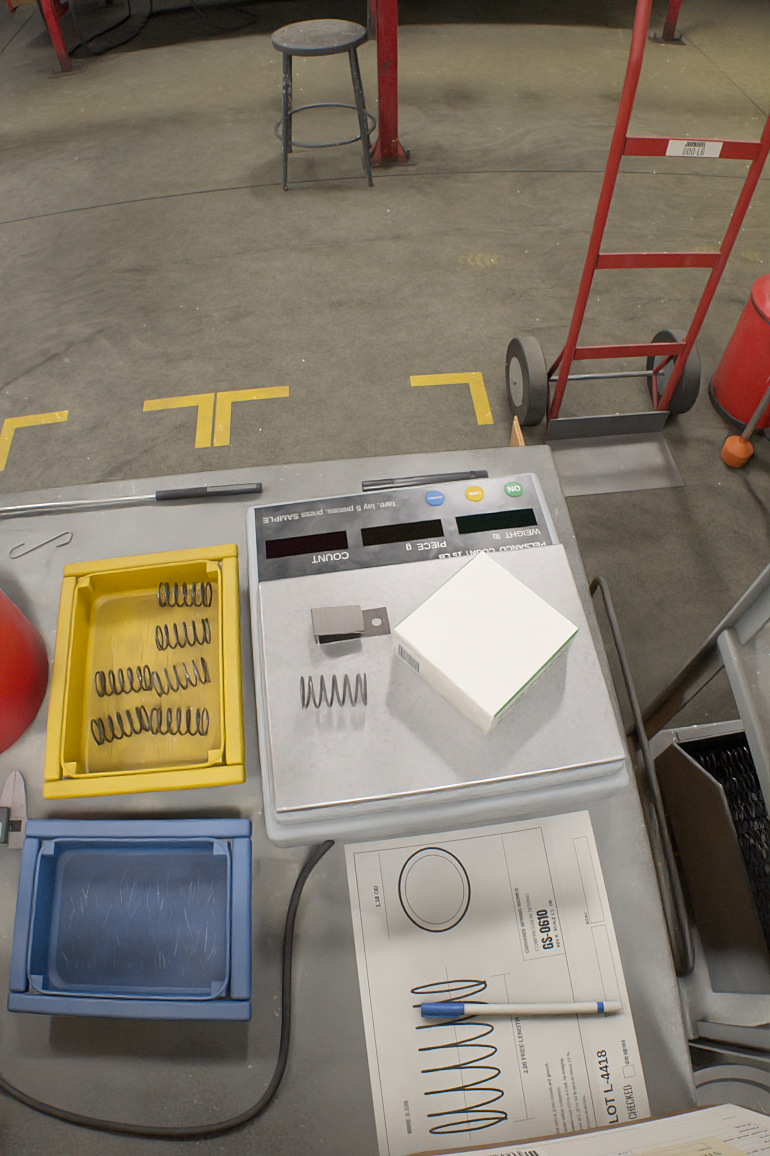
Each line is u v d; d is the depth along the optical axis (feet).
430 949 1.796
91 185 9.253
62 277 8.085
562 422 6.295
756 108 10.520
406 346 7.200
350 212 8.548
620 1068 1.619
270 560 2.183
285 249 8.156
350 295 7.655
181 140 9.832
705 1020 2.679
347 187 8.880
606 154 9.377
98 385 7.052
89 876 1.888
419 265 7.923
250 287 7.787
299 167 9.209
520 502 2.275
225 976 1.755
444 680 1.704
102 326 7.544
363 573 1.994
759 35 12.713
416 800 1.736
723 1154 0.974
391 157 9.068
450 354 7.128
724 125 10.071
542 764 1.709
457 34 11.997
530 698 1.797
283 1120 1.579
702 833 2.806
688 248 8.146
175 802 2.012
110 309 7.696
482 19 12.500
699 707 5.174
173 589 2.266
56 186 9.319
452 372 6.992
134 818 1.987
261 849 1.942
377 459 2.639
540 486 2.317
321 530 2.235
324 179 9.009
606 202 4.378
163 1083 1.622
